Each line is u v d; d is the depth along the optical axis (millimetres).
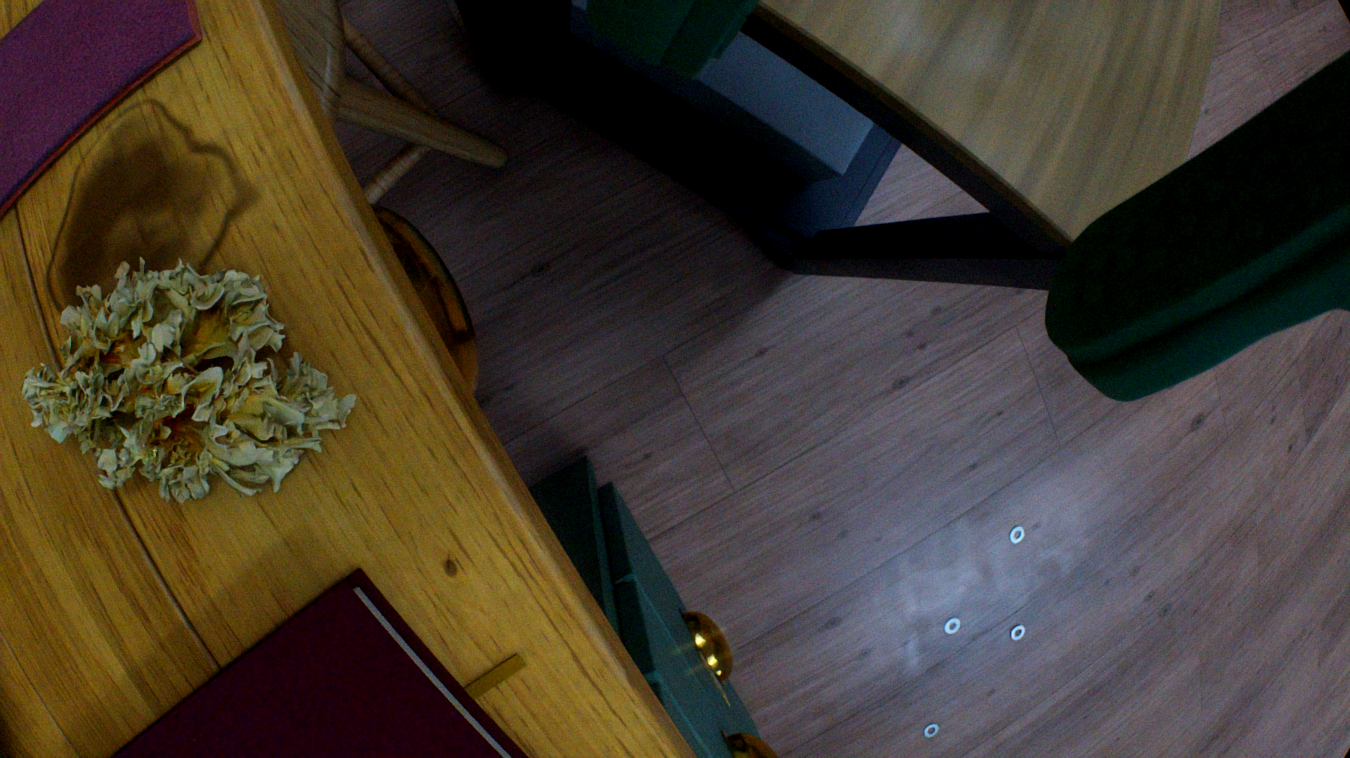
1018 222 375
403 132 667
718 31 58
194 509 232
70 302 216
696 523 1025
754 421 1014
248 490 208
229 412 196
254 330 205
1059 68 333
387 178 743
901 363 1025
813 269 863
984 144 334
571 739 256
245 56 214
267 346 228
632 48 63
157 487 229
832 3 318
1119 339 65
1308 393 1140
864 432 1033
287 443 213
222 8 209
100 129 209
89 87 197
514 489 248
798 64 361
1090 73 335
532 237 953
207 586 236
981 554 1079
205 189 218
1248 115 1043
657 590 738
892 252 605
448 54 909
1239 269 51
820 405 1021
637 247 968
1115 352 67
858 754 1106
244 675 224
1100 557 1108
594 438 995
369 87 587
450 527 242
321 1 475
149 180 215
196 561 234
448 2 899
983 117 332
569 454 995
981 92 330
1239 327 55
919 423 1040
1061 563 1100
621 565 660
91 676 234
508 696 252
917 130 351
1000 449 1059
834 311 1006
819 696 1082
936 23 324
